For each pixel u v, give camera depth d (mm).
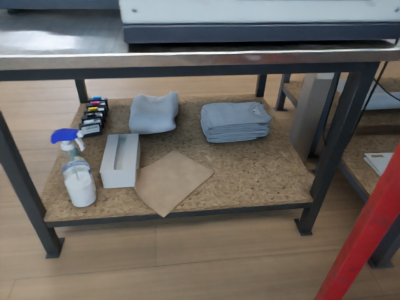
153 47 655
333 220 1209
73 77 667
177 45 669
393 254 1001
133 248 1085
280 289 976
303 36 670
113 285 973
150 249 1083
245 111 1324
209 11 614
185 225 1172
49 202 995
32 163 1446
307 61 676
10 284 968
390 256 1007
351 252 585
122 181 1042
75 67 623
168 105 1369
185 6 603
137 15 603
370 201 532
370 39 695
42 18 822
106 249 1079
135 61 630
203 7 608
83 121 1303
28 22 788
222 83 2216
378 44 708
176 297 947
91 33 725
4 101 1925
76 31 735
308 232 1154
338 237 1144
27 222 1166
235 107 1352
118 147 1128
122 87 2125
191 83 2204
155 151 1229
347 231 1167
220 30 641
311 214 1085
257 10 624
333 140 893
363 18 661
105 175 1016
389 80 1853
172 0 594
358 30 677
